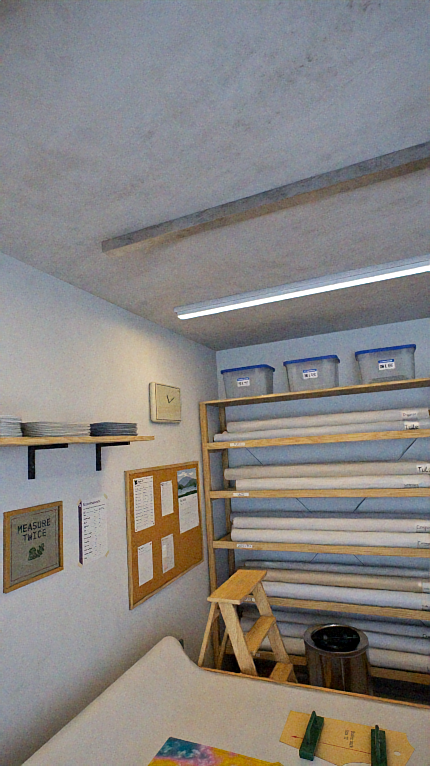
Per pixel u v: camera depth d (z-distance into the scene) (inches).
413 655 101.74
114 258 71.84
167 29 33.00
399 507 120.00
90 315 86.24
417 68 37.94
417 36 34.87
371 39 34.88
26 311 70.69
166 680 70.39
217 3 31.28
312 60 36.49
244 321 114.09
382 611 103.18
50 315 75.75
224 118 42.39
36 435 59.53
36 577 65.83
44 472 70.53
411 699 106.15
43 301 74.53
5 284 67.29
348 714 62.12
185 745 57.72
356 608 105.61
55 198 53.94
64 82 37.15
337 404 129.68
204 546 123.40
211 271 79.73
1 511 62.17
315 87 39.32
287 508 132.89
